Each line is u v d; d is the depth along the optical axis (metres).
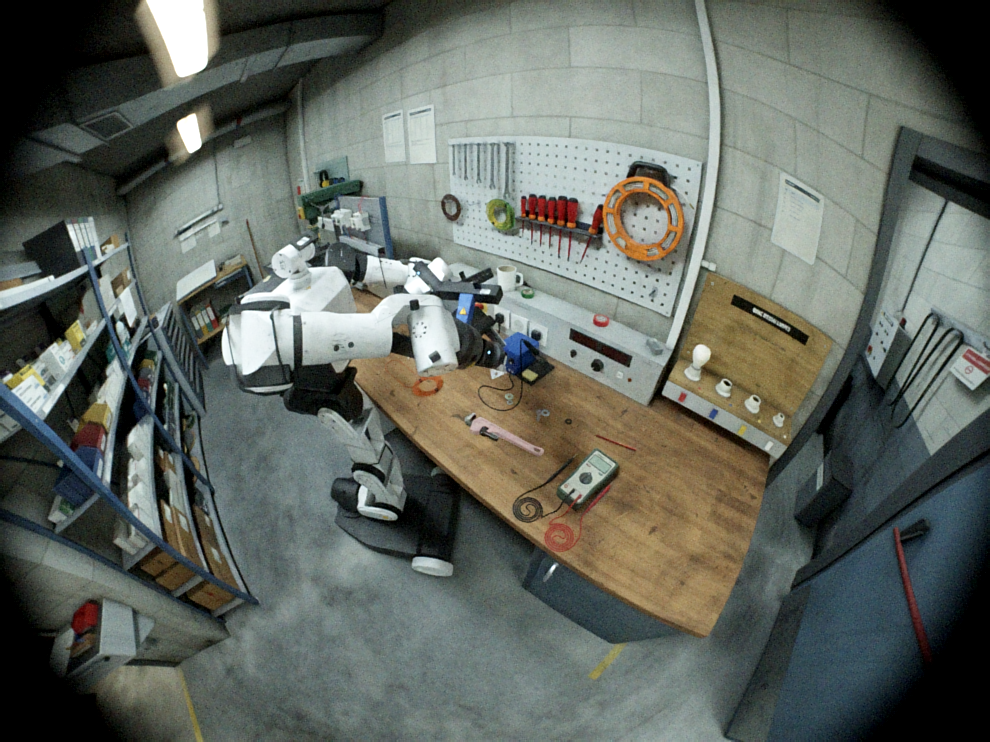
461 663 0.963
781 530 1.220
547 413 1.035
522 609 1.204
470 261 1.518
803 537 1.083
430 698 0.769
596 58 0.615
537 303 1.224
